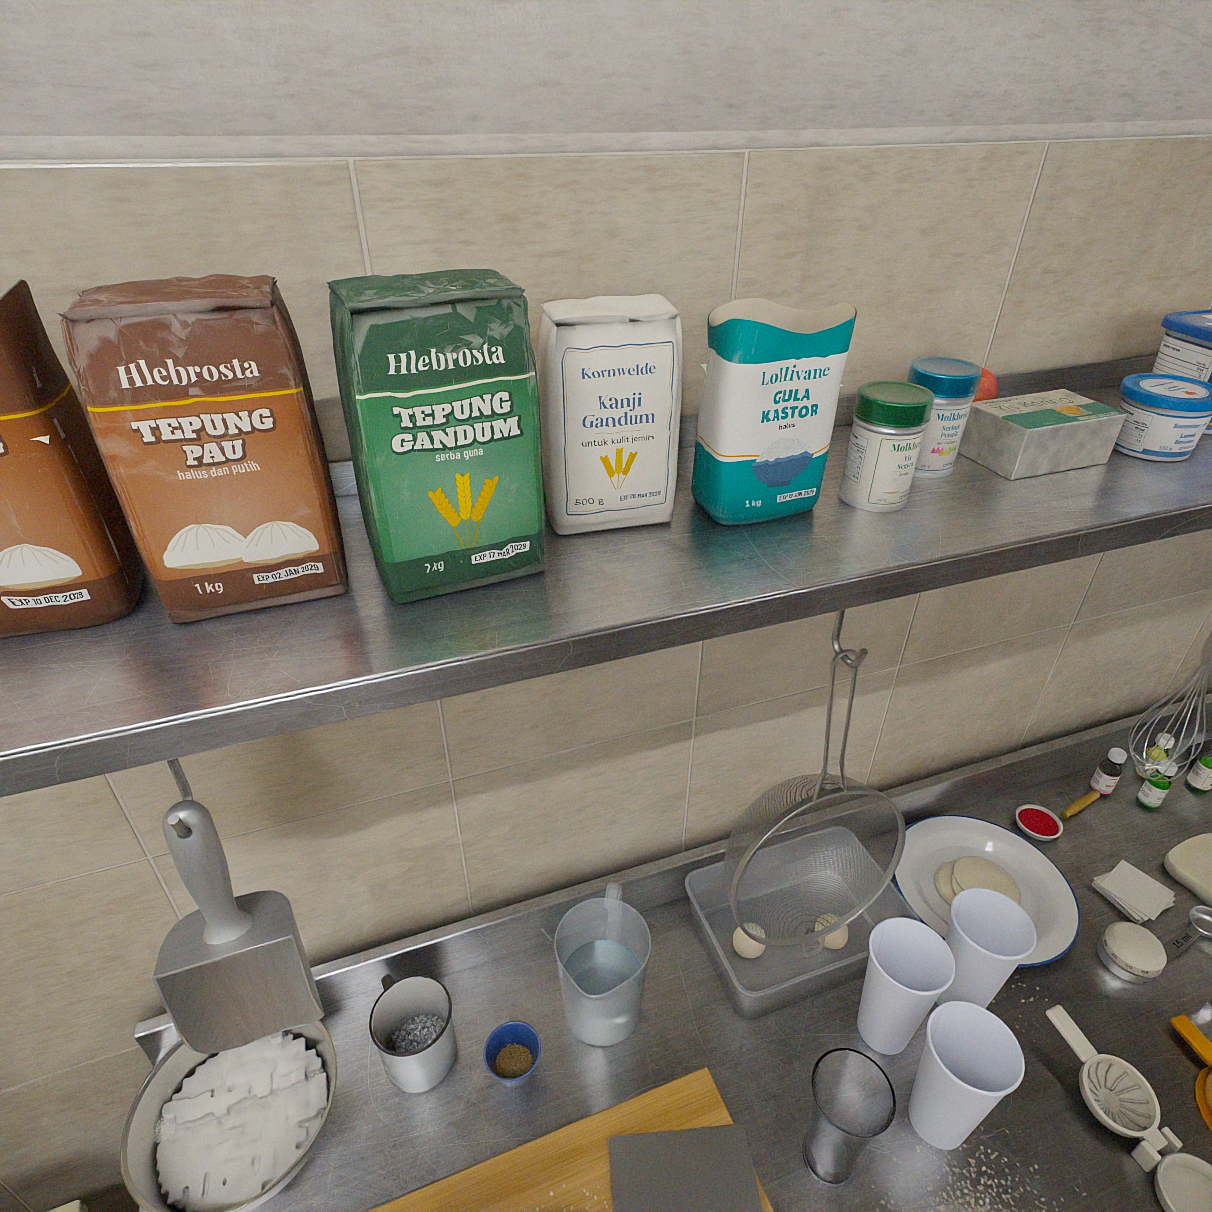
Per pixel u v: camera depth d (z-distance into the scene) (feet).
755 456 1.844
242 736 1.429
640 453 1.817
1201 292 2.786
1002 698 3.791
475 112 1.746
